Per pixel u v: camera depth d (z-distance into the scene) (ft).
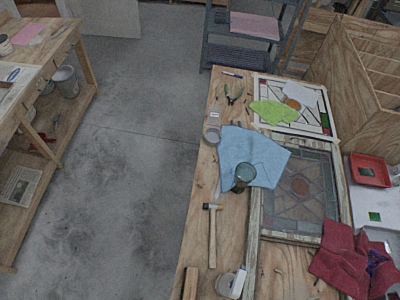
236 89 4.365
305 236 2.765
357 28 4.211
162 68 8.745
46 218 5.760
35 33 5.539
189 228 3.016
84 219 5.742
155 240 5.430
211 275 2.687
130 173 6.417
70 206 5.934
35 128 6.684
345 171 3.444
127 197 6.042
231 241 2.900
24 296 4.726
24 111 4.668
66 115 6.911
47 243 5.411
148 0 11.929
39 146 5.492
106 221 5.707
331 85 4.302
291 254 2.758
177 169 6.441
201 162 3.545
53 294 4.772
